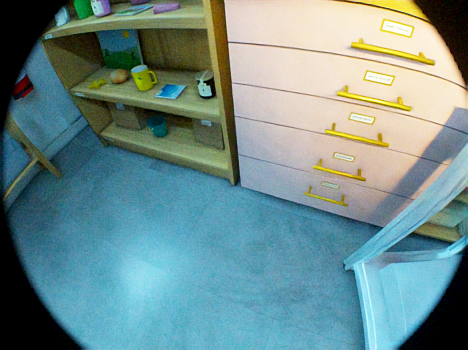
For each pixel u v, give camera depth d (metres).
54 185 1.218
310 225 0.978
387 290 0.624
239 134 0.753
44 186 1.217
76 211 1.090
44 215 1.079
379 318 0.596
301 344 0.685
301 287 0.812
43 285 0.826
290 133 0.663
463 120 0.411
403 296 0.548
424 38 0.340
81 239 0.984
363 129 0.554
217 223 1.011
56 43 0.896
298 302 0.778
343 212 0.874
